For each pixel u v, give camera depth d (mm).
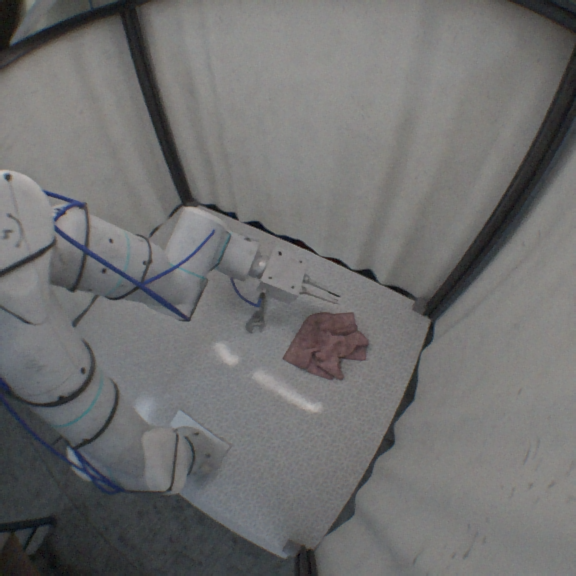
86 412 206
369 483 580
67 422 189
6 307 128
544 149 300
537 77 241
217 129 798
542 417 185
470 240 608
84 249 233
